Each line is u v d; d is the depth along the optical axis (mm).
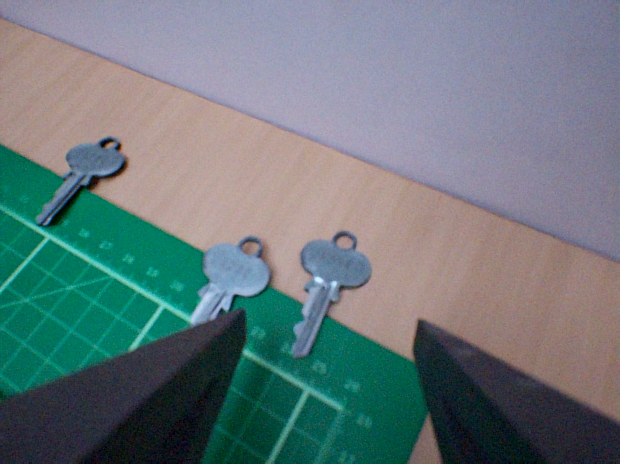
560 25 81
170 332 118
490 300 120
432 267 126
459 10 88
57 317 123
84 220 138
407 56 104
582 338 113
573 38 81
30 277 129
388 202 137
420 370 94
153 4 138
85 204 141
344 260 125
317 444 103
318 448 102
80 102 169
